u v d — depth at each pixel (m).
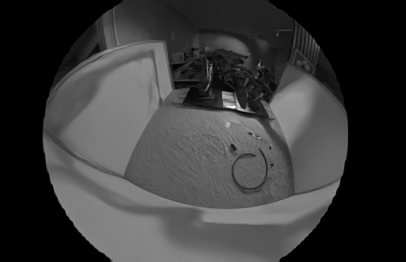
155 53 0.485
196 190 0.403
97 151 0.244
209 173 0.456
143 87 0.526
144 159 0.505
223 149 0.538
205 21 1.117
